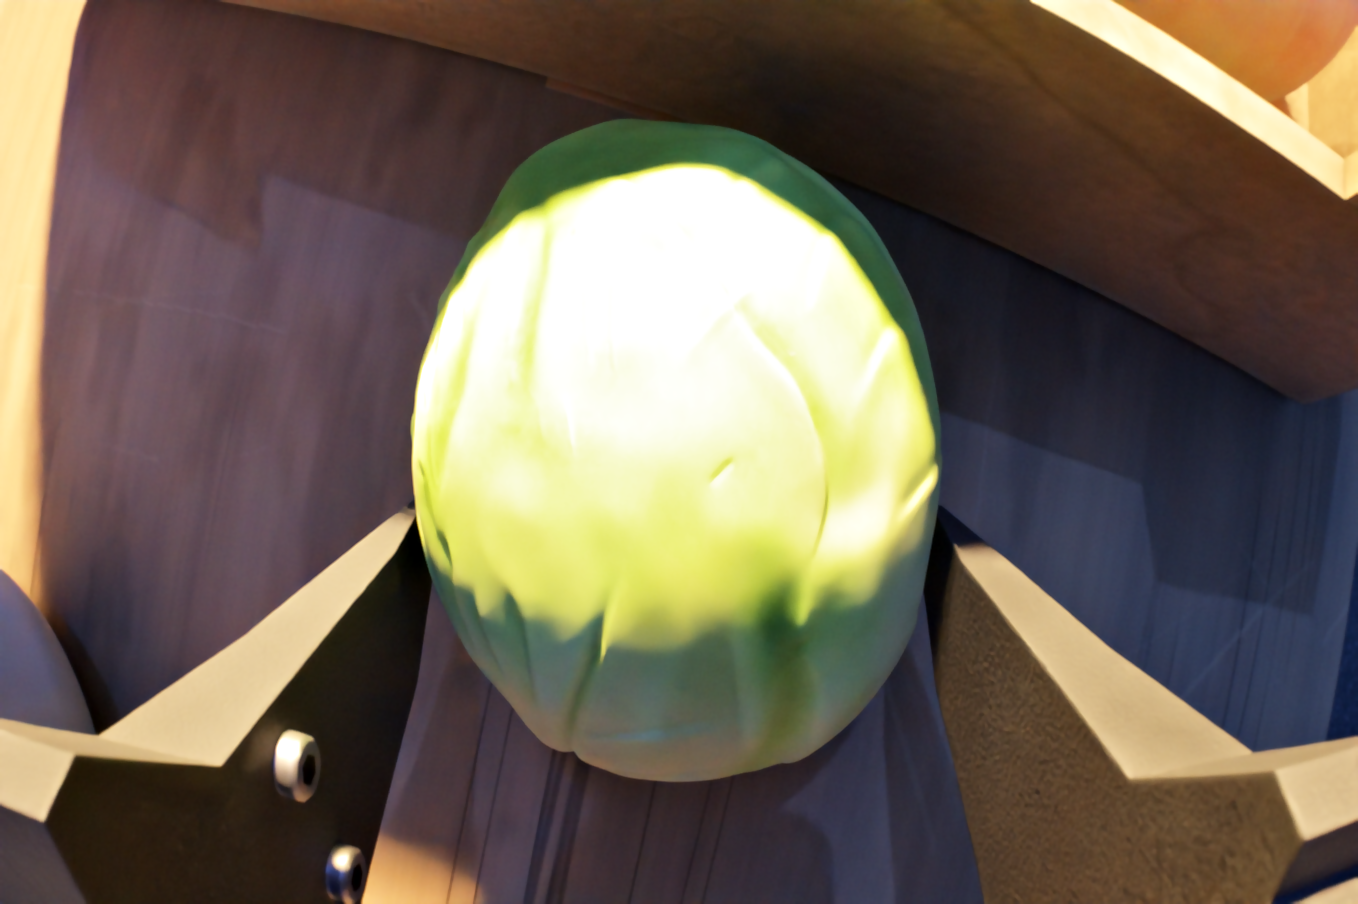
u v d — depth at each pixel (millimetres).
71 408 154
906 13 101
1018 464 158
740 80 135
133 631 151
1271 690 157
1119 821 72
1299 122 157
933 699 155
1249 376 162
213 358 155
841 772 153
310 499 154
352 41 161
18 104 158
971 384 159
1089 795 78
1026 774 92
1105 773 75
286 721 84
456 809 151
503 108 160
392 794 151
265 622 94
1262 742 156
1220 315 141
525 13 134
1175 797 63
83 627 150
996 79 107
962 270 161
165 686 150
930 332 160
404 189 159
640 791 152
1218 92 88
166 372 155
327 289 157
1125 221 126
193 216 157
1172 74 88
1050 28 91
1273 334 137
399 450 155
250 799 76
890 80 118
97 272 156
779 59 124
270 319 156
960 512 157
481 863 150
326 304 157
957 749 111
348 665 98
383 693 108
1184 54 88
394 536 114
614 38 134
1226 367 161
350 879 93
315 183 158
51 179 157
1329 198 91
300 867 86
